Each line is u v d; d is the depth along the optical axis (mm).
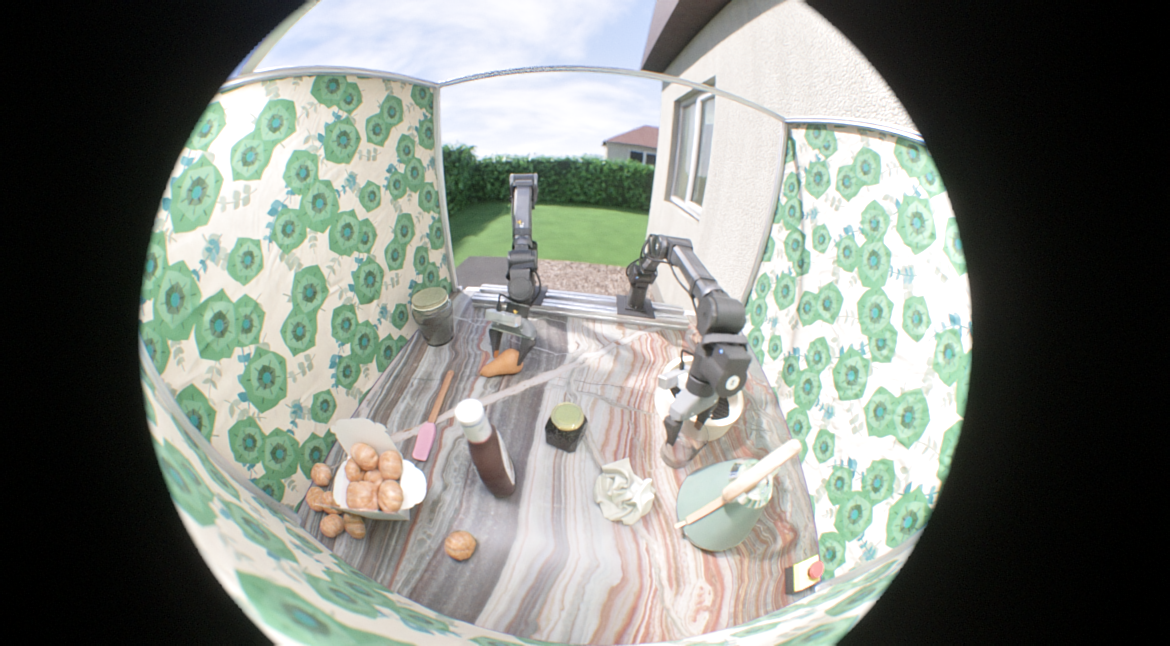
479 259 3368
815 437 429
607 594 309
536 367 763
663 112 2098
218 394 180
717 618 224
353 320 569
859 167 232
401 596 258
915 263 136
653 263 742
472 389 689
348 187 450
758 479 262
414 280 824
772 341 709
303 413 404
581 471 518
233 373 222
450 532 393
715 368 360
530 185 702
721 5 386
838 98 195
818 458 394
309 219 367
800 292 568
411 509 417
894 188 141
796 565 231
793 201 552
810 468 411
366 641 66
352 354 575
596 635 242
